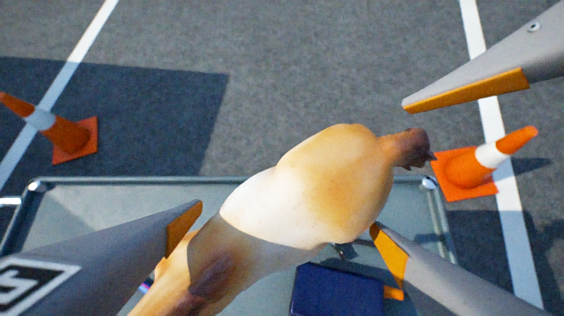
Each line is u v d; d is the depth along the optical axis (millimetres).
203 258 108
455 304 69
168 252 98
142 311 98
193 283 101
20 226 499
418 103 107
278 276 438
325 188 106
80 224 499
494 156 1068
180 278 104
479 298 69
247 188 123
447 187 1301
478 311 64
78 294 56
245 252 110
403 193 483
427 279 82
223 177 499
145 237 84
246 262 110
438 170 1341
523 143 967
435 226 454
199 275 103
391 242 108
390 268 106
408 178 474
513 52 83
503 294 72
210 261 107
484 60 89
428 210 467
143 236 84
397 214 468
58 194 529
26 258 63
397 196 481
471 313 65
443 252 433
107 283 65
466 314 65
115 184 526
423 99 105
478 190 1285
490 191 1279
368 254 443
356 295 362
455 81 96
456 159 1271
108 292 65
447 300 72
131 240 79
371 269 433
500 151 1039
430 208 467
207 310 105
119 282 70
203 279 102
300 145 120
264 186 117
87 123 1619
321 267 387
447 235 429
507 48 84
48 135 1399
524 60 80
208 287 101
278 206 111
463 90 94
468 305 67
